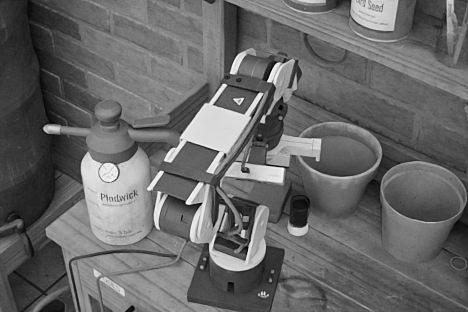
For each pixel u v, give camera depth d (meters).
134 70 1.916
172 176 0.998
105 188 1.323
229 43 1.589
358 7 1.199
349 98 1.531
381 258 1.406
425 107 1.425
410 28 1.224
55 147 2.380
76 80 2.096
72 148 2.314
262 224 1.290
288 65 1.155
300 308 1.324
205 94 1.674
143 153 1.362
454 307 1.324
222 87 1.113
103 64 1.981
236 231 1.065
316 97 1.587
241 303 1.311
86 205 1.498
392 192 1.422
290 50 1.555
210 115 1.071
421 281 1.367
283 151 1.275
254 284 1.327
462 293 1.346
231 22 1.562
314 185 1.408
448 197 1.402
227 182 1.549
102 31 1.910
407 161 1.475
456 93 1.140
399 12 1.180
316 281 1.370
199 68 1.759
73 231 1.449
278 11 1.275
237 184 1.544
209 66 1.637
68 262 1.518
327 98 1.568
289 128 1.628
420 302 1.332
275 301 1.335
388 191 1.409
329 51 1.494
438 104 1.403
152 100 1.937
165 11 1.723
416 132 1.474
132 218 1.380
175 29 1.736
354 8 1.211
